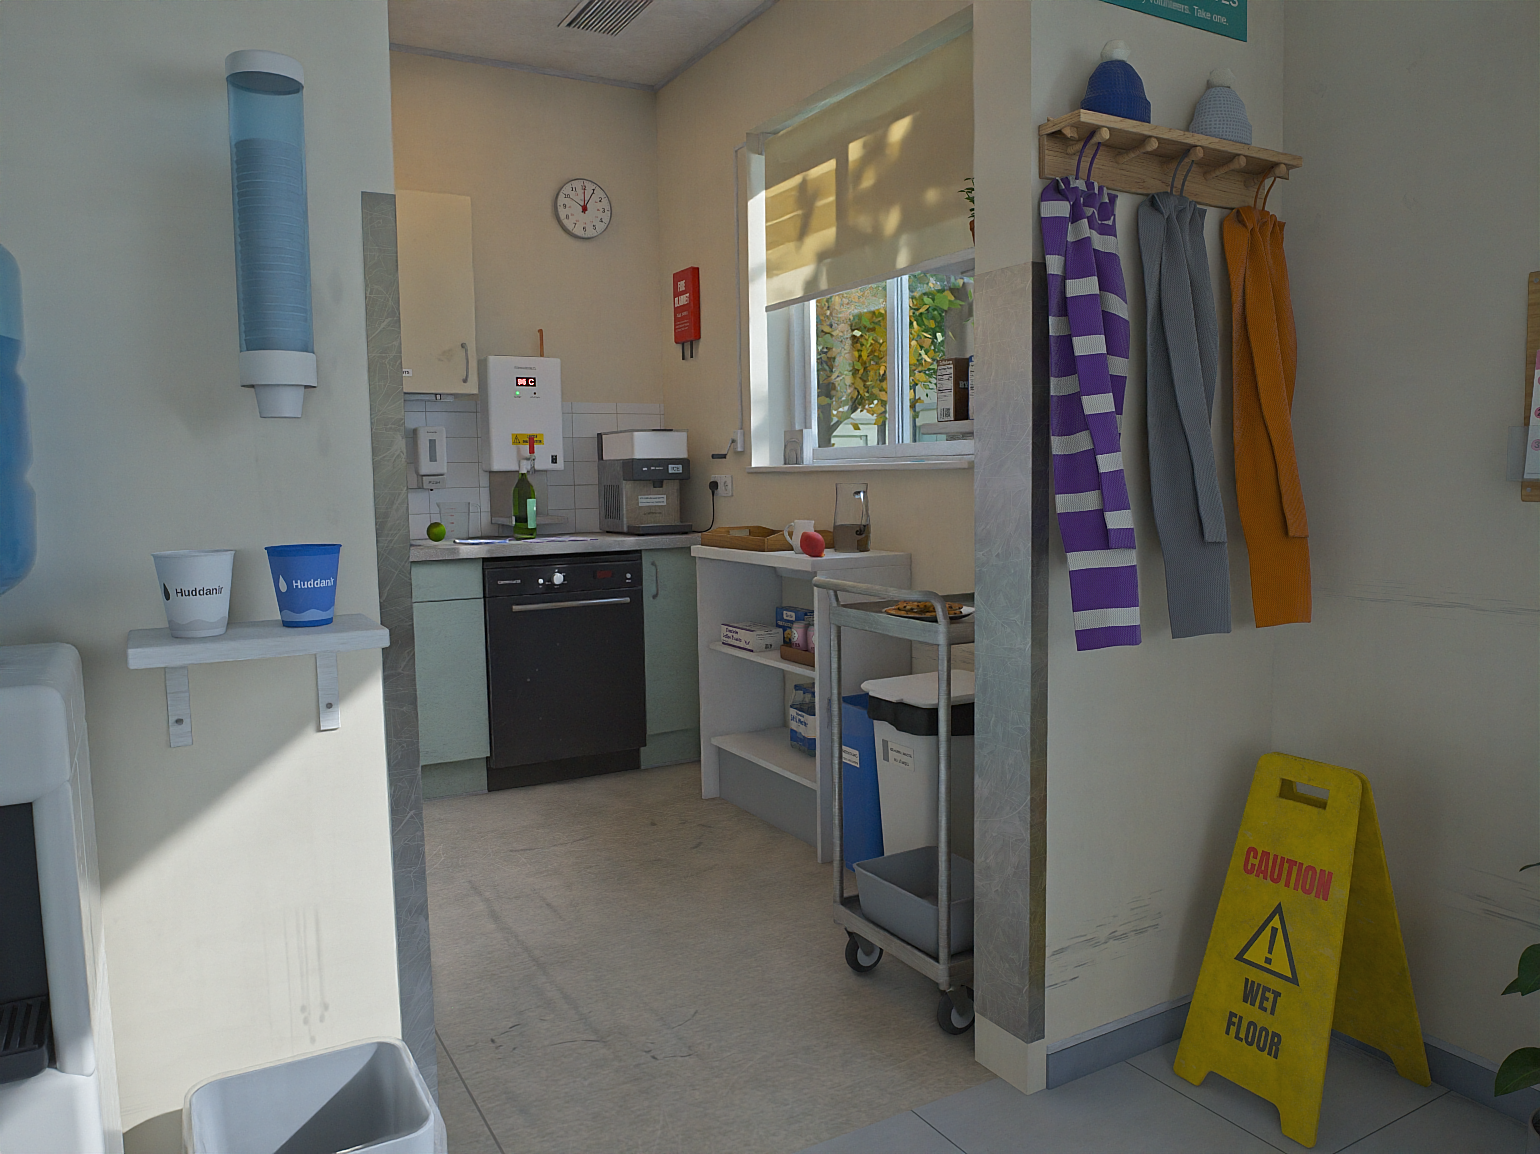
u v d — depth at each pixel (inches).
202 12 49.62
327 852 54.94
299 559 49.12
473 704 155.89
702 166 173.85
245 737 52.71
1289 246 87.13
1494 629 75.36
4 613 47.51
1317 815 77.28
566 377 182.89
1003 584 79.28
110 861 50.19
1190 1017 82.30
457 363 161.14
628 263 186.85
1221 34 82.60
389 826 56.37
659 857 132.22
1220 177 82.67
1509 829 75.19
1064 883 80.56
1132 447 80.91
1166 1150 73.21
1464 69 74.64
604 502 181.71
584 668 163.26
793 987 98.06
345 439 54.05
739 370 166.43
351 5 52.73
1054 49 74.69
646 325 189.24
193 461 50.80
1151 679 83.62
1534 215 71.49
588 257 183.30
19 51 46.30
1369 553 82.95
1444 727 78.75
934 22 123.01
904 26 127.70
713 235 171.99
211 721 51.92
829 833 129.53
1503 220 73.18
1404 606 80.83
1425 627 79.55
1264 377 82.30
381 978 56.67
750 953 105.22
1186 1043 82.11
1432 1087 79.68
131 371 49.29
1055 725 78.99
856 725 120.96
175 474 50.47
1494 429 74.58
